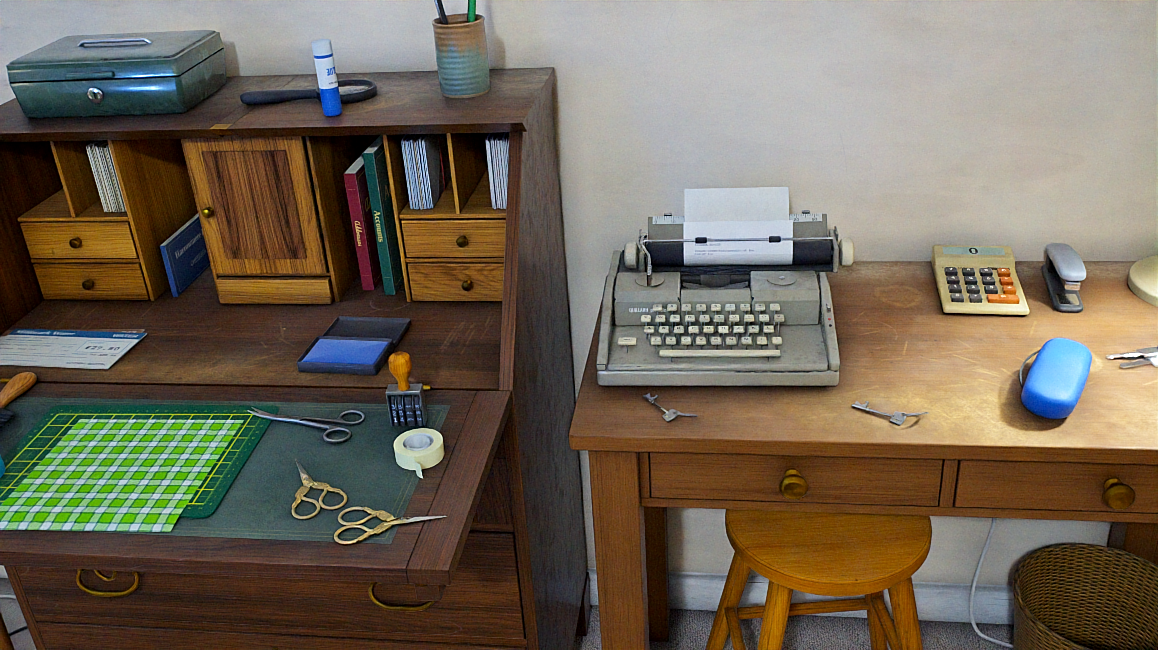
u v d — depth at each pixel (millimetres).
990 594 1933
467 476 1184
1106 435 1216
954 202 1621
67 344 1518
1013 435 1228
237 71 1678
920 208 1632
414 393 1253
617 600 1421
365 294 1611
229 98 1547
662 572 1903
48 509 1171
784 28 1536
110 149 1527
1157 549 1742
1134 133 1538
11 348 1518
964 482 1285
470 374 1379
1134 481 1254
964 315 1487
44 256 1625
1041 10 1479
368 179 1522
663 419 1303
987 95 1541
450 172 1626
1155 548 1741
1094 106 1528
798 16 1526
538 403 1514
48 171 1675
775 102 1587
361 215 1566
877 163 1609
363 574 1066
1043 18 1483
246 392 1375
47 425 1331
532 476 1472
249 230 1544
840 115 1583
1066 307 1473
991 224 1629
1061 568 1751
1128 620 1738
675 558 2009
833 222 1661
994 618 1955
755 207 1547
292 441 1267
